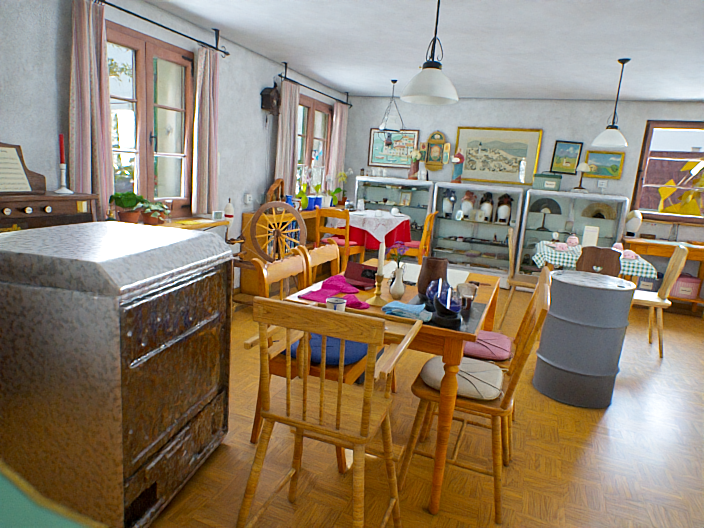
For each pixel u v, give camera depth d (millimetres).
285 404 1399
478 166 5965
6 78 2405
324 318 1212
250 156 4516
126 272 1384
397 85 5433
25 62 2480
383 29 3343
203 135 3657
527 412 2678
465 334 1607
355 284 2099
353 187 6643
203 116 3632
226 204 4107
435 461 1774
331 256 2708
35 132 2580
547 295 1728
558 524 1811
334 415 1357
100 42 2719
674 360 3696
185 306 1693
